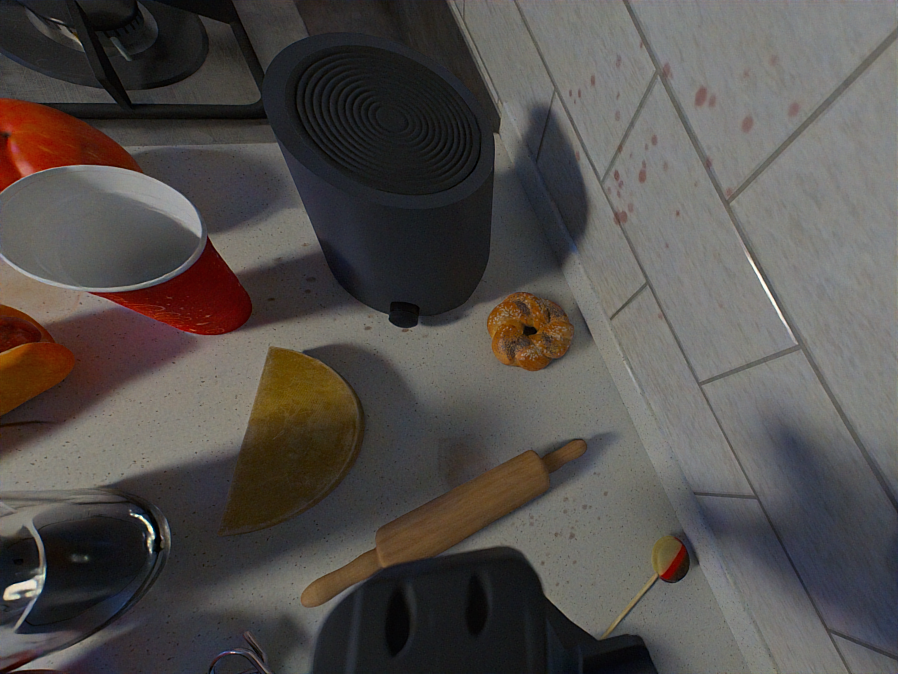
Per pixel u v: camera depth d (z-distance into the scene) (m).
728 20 0.208
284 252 0.361
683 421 0.356
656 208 0.294
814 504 0.262
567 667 0.172
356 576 0.288
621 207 0.330
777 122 0.202
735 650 0.399
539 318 0.401
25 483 0.272
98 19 0.377
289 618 0.293
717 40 0.216
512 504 0.330
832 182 0.190
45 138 0.267
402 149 0.255
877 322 0.193
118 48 0.387
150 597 0.275
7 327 0.258
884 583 0.240
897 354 0.191
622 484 0.407
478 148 0.276
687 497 0.384
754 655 0.379
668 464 0.394
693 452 0.359
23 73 0.367
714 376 0.300
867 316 0.196
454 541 0.310
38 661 0.254
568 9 0.309
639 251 0.328
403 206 0.245
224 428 0.311
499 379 0.393
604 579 0.374
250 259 0.350
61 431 0.284
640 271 0.336
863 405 0.212
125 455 0.290
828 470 0.244
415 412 0.358
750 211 0.229
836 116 0.181
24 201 0.230
